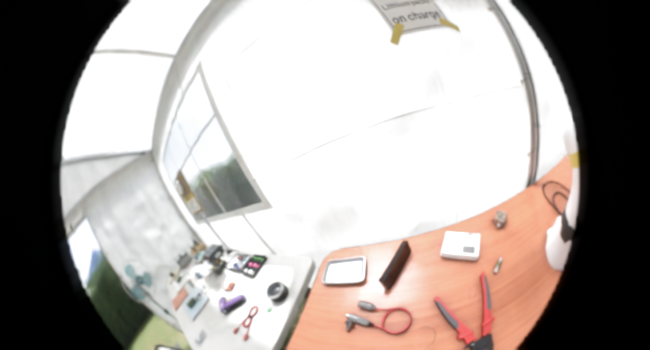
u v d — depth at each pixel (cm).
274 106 44.0
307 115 42.7
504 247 17.3
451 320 14.1
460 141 30.7
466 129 28.4
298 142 47.7
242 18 29.1
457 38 16.3
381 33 25.1
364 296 35.6
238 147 55.8
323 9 24.8
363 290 37.8
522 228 14.2
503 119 20.1
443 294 22.5
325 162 48.1
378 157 42.0
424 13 16.0
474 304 13.5
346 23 26.1
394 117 35.5
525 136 15.7
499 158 25.7
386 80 31.6
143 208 89.4
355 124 39.8
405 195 44.4
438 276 28.1
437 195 40.4
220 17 28.5
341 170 47.6
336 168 47.8
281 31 30.8
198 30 32.4
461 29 13.6
